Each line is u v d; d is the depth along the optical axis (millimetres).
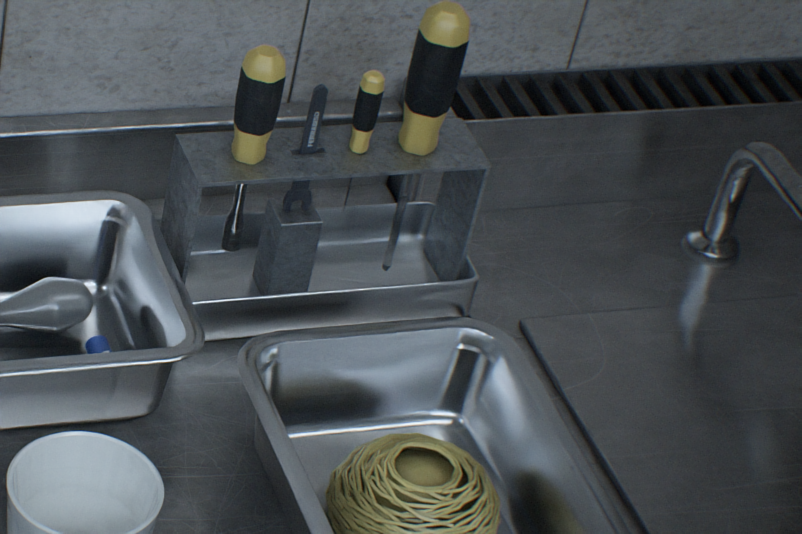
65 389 1320
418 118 1398
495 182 1560
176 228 1411
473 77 1565
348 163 1399
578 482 1275
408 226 1522
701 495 1365
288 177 1379
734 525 1349
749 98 1649
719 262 1555
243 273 1477
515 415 1338
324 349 1344
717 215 1545
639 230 1578
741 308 1514
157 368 1329
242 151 1380
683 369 1456
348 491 1293
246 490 1327
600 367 1447
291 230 1422
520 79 1578
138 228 1404
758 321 1505
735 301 1519
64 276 1439
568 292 1513
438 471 1307
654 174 1597
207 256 1486
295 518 1284
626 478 1368
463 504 1299
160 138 1502
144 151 1506
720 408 1431
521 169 1559
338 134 1421
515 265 1529
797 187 1458
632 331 1480
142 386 1336
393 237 1466
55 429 1346
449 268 1481
